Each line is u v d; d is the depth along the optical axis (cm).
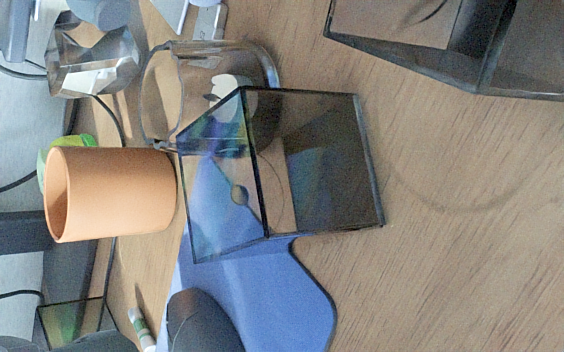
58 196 52.5
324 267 35.2
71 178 45.9
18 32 43.1
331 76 34.2
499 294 25.4
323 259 35.2
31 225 78.5
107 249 67.4
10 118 80.5
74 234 47.4
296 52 37.0
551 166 23.3
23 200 88.3
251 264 41.2
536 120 23.8
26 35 43.6
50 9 75.6
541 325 23.8
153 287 56.6
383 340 31.2
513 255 24.8
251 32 41.2
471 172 26.4
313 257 36.0
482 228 26.0
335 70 33.9
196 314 43.2
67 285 77.2
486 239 25.9
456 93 27.0
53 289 83.2
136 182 49.0
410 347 29.7
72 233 47.2
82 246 71.3
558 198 23.1
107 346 10.1
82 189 46.2
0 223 76.0
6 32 43.1
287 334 37.8
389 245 30.7
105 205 47.4
